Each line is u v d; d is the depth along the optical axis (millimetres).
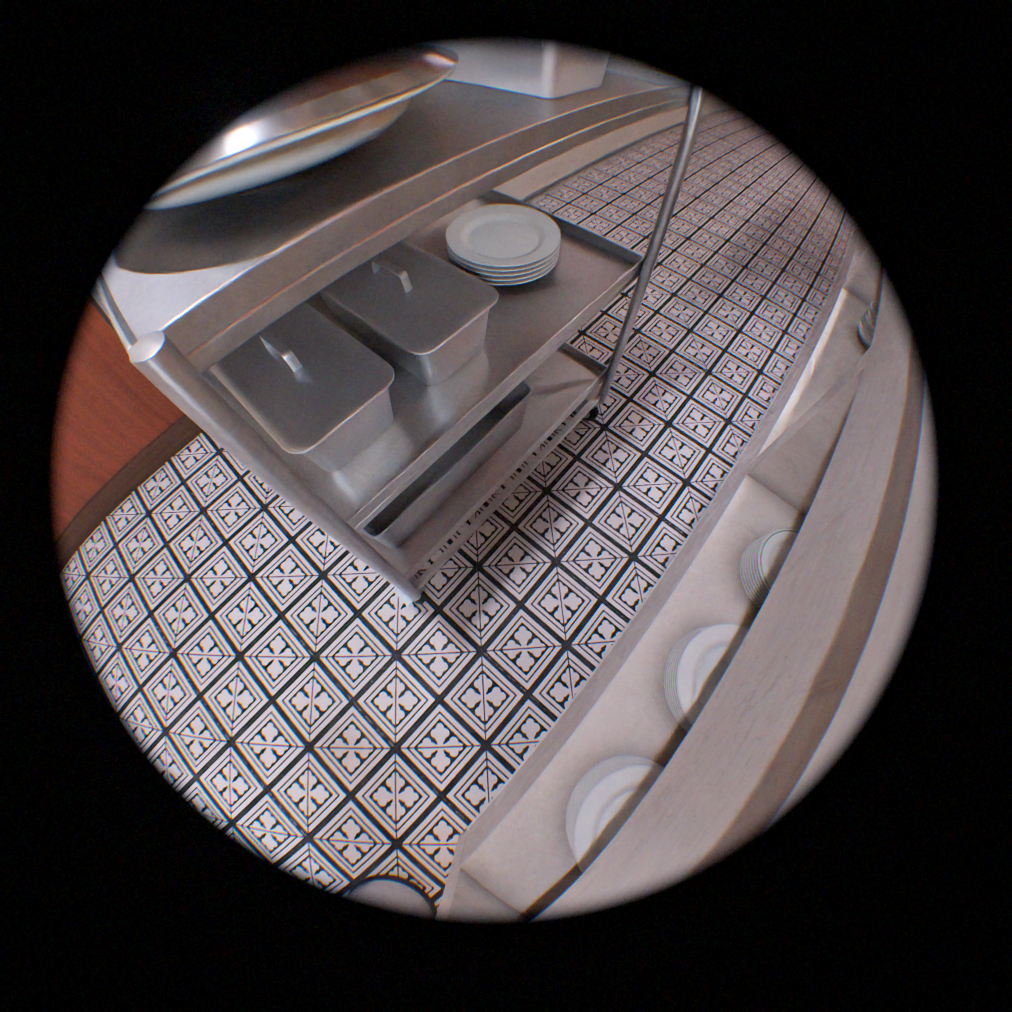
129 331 222
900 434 294
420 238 815
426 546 846
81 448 948
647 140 2277
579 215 1802
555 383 1043
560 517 1104
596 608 991
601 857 264
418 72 246
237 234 285
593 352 1384
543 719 878
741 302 1514
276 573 1042
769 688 254
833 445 625
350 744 855
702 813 213
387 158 335
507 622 980
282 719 877
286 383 504
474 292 576
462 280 589
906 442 275
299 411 482
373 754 846
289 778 816
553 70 375
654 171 2048
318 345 534
